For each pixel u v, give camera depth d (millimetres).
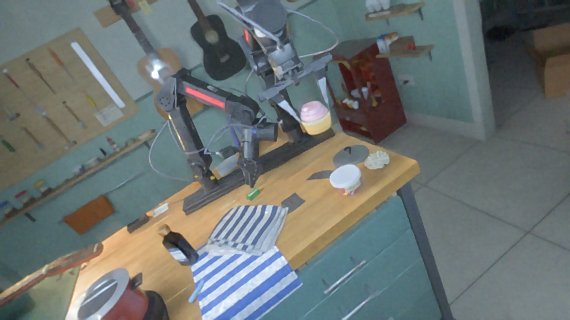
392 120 2534
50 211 2135
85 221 2160
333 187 883
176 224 1112
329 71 2721
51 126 1955
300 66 590
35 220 2107
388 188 802
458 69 1879
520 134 1923
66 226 2203
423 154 2175
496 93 2385
